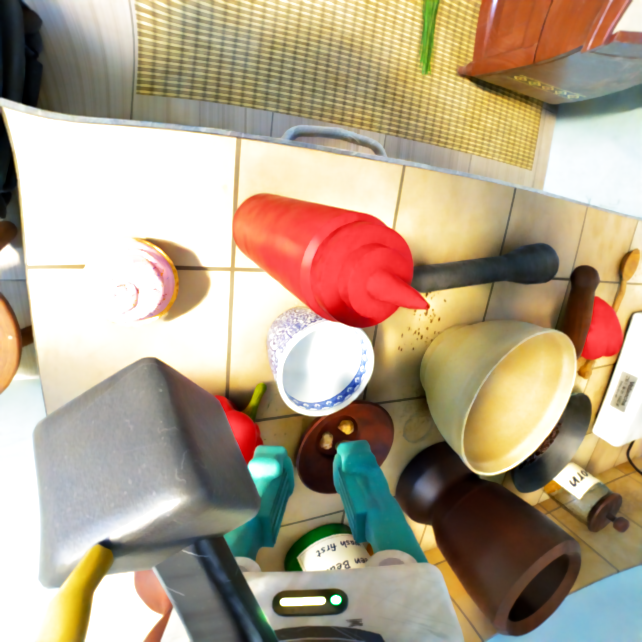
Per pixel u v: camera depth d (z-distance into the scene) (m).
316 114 0.993
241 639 0.059
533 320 0.504
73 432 0.051
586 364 0.593
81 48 0.747
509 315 0.480
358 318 0.180
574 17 0.778
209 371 0.341
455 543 0.404
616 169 1.158
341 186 0.333
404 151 1.135
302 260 0.176
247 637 0.059
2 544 0.519
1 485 0.603
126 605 0.392
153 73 0.808
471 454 0.412
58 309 0.274
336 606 0.090
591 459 0.763
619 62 0.853
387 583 0.097
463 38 1.076
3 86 0.608
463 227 0.403
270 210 0.240
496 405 0.463
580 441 0.617
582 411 0.602
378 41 0.984
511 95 1.215
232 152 0.288
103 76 0.774
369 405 0.400
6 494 0.588
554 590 0.391
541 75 0.925
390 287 0.153
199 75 0.849
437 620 0.085
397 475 0.497
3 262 0.813
